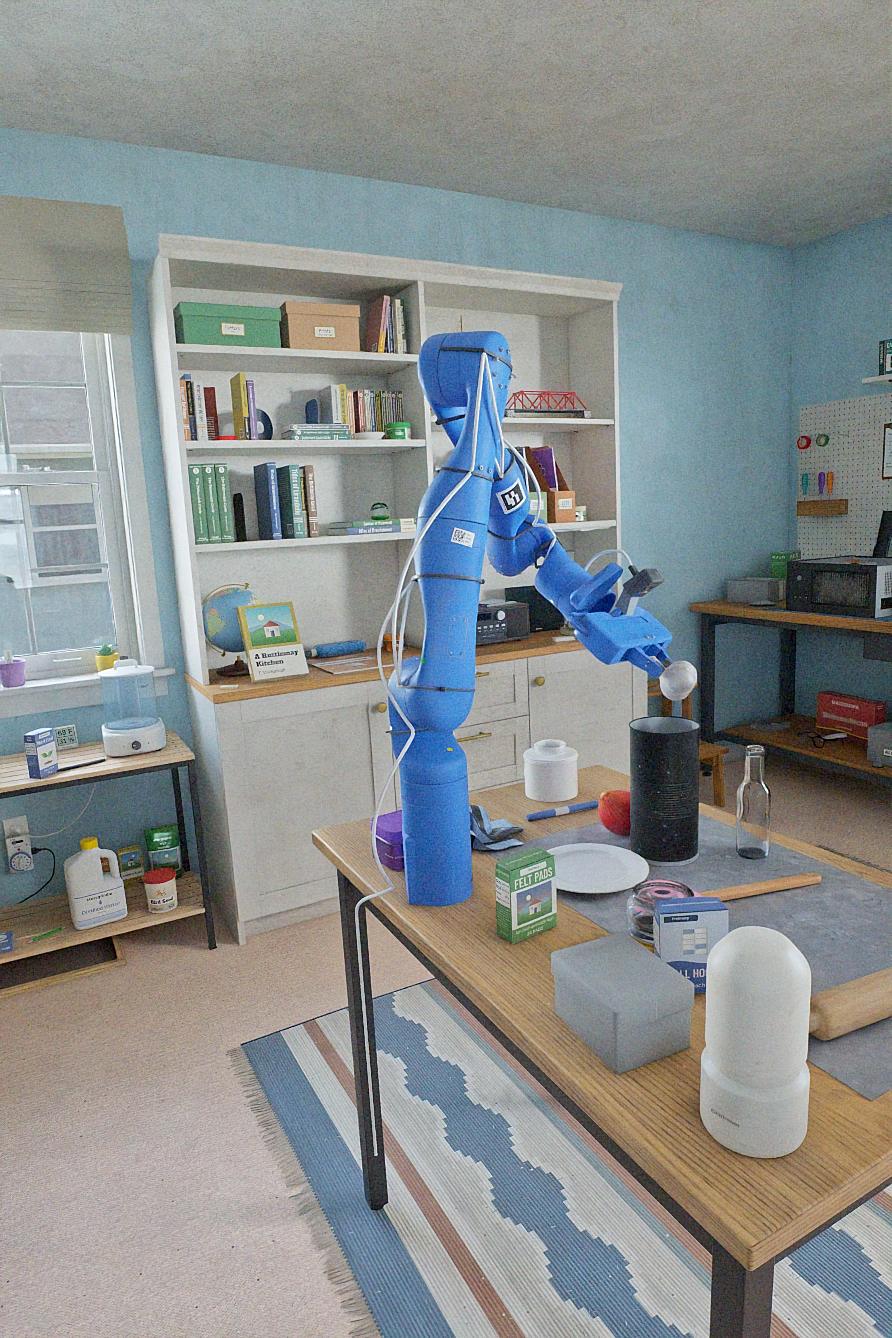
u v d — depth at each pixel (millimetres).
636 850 1199
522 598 3164
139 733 2367
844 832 3089
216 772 2439
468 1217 1459
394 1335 1243
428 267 2580
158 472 2590
